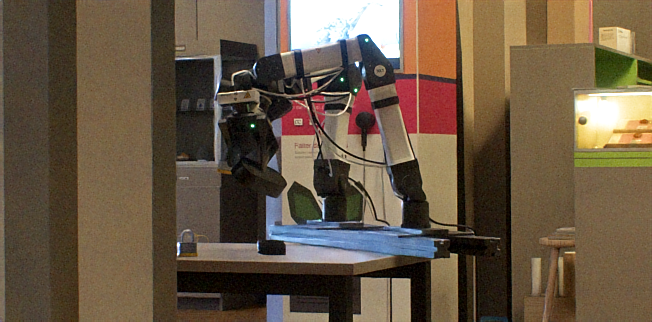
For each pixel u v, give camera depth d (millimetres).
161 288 1311
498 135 7690
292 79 3563
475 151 7739
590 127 5762
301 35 6123
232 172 3236
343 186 3742
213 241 9473
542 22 8645
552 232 6894
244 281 3192
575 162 5541
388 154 3377
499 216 7688
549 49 6900
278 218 6928
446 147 6266
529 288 6937
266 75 3314
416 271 3559
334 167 3732
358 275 3628
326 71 3360
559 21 7003
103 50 1228
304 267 3093
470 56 7700
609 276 5492
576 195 5540
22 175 1160
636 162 5453
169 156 1326
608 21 8635
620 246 5476
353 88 3779
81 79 1197
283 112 3551
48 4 1152
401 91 5960
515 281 6963
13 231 1163
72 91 1182
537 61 6922
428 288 3567
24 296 1159
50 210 1152
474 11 7741
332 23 6069
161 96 1314
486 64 7716
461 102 7458
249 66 9967
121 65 1254
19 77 1161
